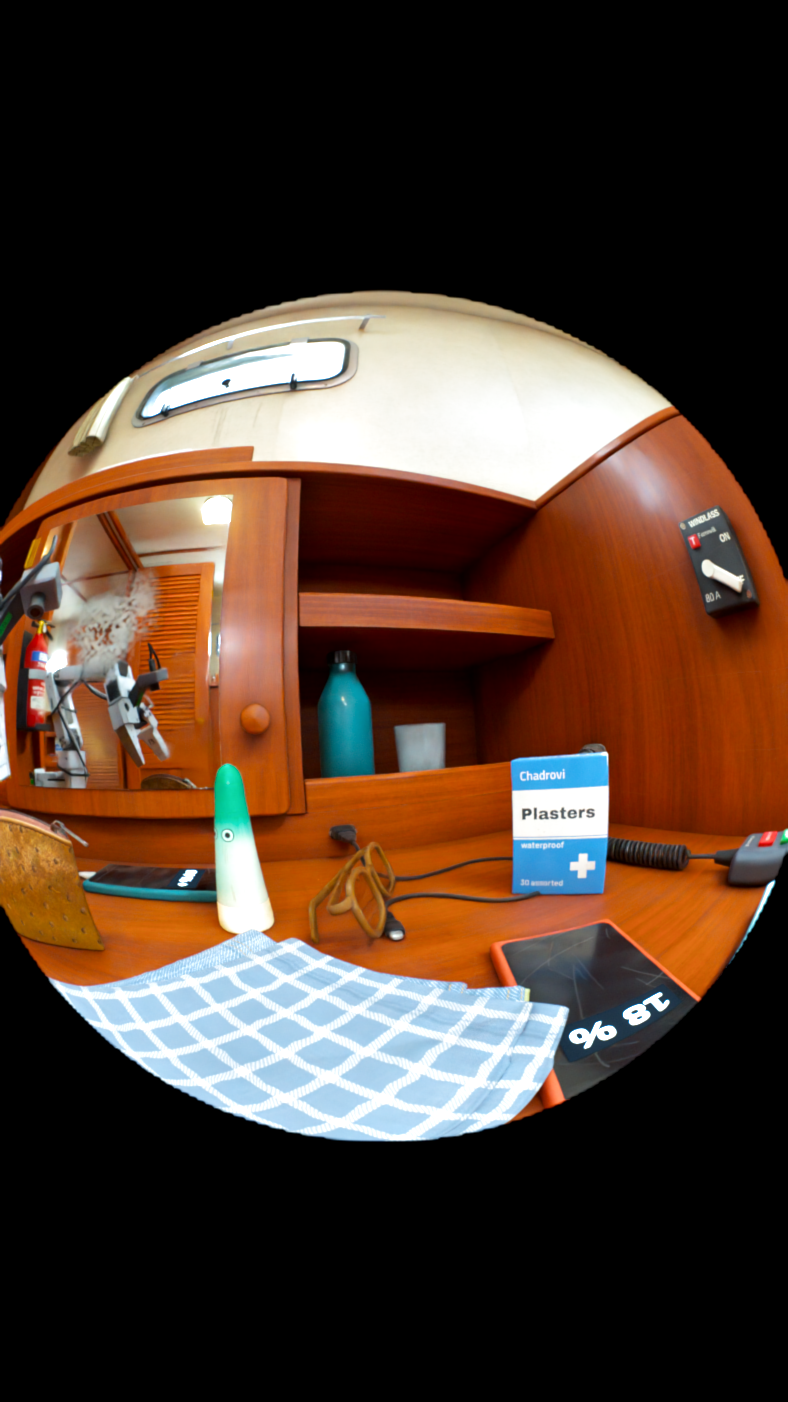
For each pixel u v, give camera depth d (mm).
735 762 249
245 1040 91
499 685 677
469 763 755
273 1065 78
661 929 150
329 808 417
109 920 194
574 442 513
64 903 136
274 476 421
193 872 308
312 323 447
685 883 194
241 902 216
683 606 306
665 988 85
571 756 250
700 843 258
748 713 232
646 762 374
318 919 244
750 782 225
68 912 136
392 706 721
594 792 236
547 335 446
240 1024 101
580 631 474
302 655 563
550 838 251
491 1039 91
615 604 406
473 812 464
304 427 498
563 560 487
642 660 375
